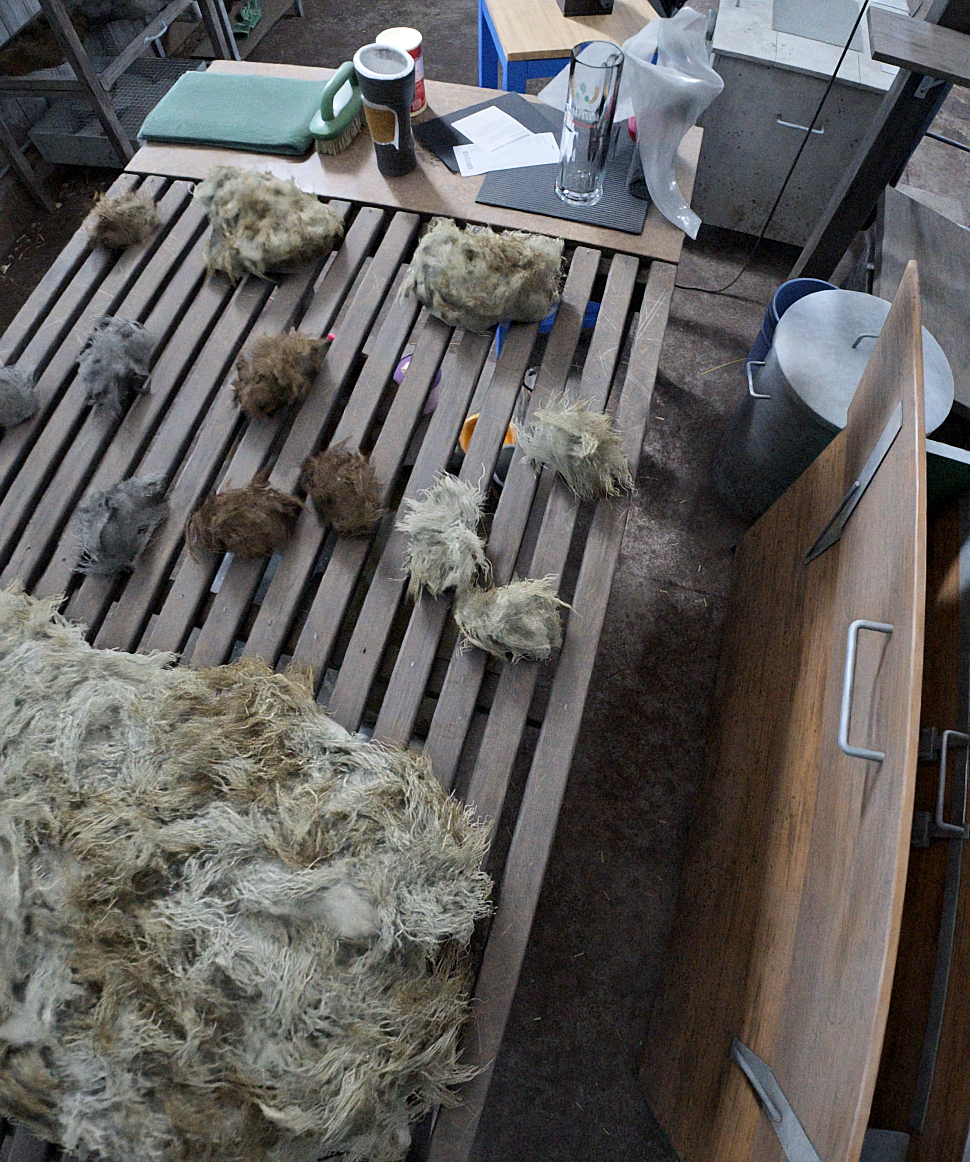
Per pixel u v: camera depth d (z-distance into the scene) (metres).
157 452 0.761
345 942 0.501
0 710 0.567
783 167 1.608
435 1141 0.506
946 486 1.103
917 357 0.679
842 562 0.898
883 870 0.515
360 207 0.929
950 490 1.109
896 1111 0.790
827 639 0.926
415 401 0.782
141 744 0.551
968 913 0.807
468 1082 0.524
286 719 0.581
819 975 0.611
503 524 0.721
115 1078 0.455
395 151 0.896
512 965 0.560
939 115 2.284
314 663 0.665
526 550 1.377
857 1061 0.455
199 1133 0.450
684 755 1.412
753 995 0.820
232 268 0.844
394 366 0.808
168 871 0.502
